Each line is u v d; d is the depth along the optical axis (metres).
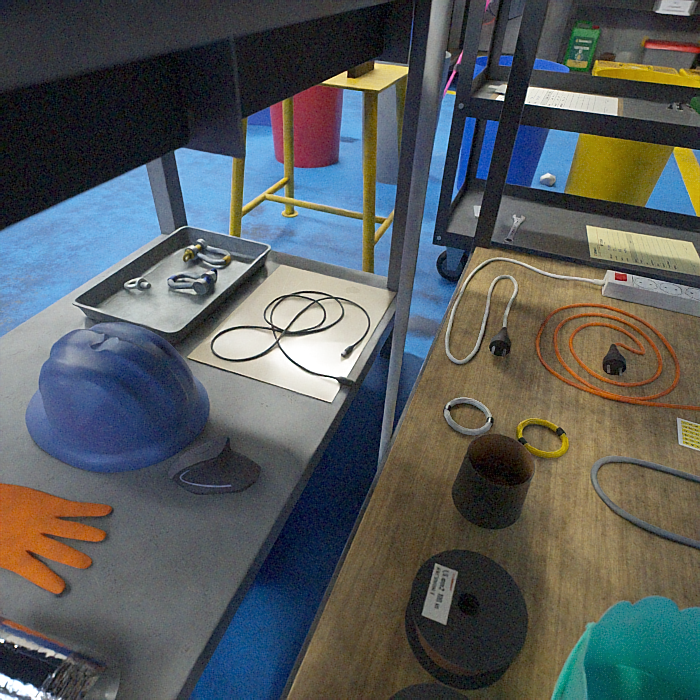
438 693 0.431
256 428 0.752
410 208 0.514
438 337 0.914
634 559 0.593
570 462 0.702
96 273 1.440
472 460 0.647
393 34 0.779
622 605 0.434
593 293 1.054
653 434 0.750
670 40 3.427
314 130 2.064
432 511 0.632
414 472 0.678
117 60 0.231
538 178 2.191
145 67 0.349
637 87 1.378
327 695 0.474
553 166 2.321
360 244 1.645
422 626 0.472
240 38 0.440
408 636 0.514
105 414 0.645
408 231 0.530
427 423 0.748
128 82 0.339
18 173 0.284
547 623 0.533
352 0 0.447
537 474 0.684
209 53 0.383
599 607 0.548
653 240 1.460
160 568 0.581
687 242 1.460
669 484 0.680
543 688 0.486
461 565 0.521
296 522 0.854
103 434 0.656
